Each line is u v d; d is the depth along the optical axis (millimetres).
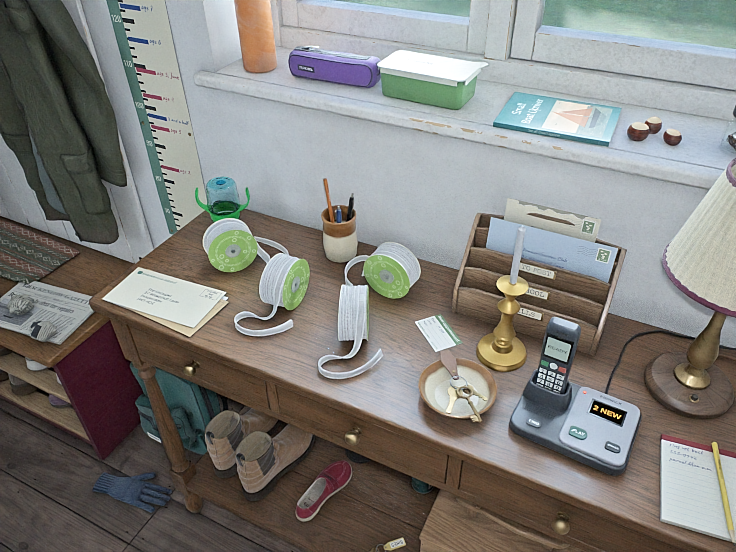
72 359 1651
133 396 1916
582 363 1072
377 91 1211
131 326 1247
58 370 1622
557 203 1115
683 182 958
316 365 1081
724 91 1066
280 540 1667
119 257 1895
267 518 1540
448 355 1045
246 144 1390
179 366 1250
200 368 1214
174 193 1610
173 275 1287
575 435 918
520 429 943
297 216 1447
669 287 1107
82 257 1913
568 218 1064
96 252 1932
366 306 1076
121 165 1551
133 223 1754
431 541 1342
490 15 1162
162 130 1492
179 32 1294
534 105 1123
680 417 978
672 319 1142
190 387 1692
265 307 1202
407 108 1147
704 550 814
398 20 1269
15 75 1479
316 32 1360
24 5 1318
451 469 1016
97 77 1374
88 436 1810
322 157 1309
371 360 1063
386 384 1043
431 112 1130
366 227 1366
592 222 1047
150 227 1751
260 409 1199
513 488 966
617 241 1103
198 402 1732
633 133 1015
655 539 880
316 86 1237
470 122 1095
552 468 911
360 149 1250
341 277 1270
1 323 1670
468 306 1156
